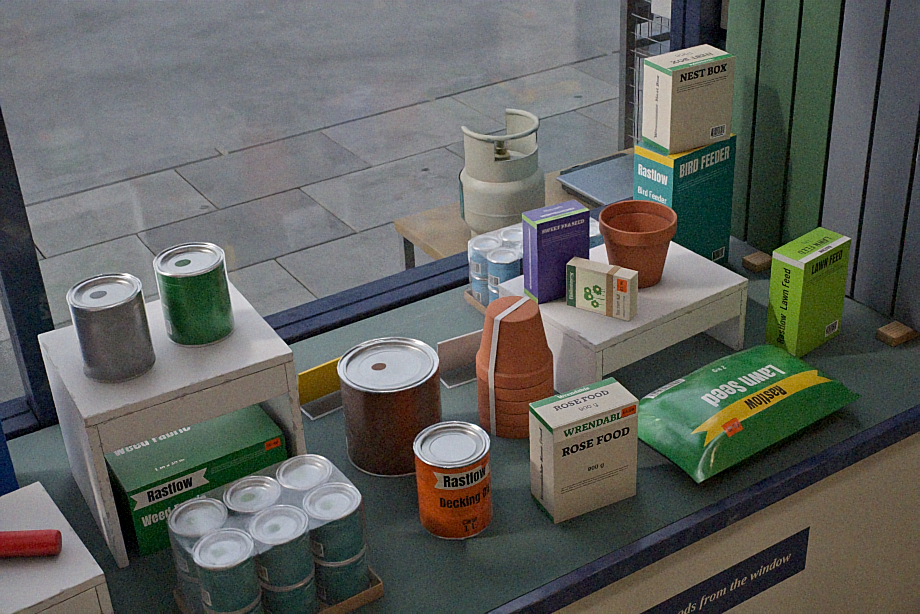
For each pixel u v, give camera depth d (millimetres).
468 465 1713
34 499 1679
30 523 1635
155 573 1746
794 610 2047
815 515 1963
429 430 1788
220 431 1832
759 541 1908
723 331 2186
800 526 1953
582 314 2036
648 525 1782
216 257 1769
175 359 1747
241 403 1743
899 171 2089
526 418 1964
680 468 1870
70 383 1706
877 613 2202
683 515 1797
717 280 2112
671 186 2273
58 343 1802
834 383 1954
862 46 2077
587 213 2033
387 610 1658
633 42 3394
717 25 2522
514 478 1892
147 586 1723
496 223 2846
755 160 2387
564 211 2033
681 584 1844
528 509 1826
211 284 1737
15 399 2227
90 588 1541
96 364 1689
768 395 1896
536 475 1807
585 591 1705
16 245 1929
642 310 2037
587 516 1806
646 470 1893
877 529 2083
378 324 2318
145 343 1708
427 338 2265
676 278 2126
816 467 1884
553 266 2050
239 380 1725
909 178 2076
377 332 2293
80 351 1701
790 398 1899
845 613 2141
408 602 1669
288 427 1831
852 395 1964
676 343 2207
